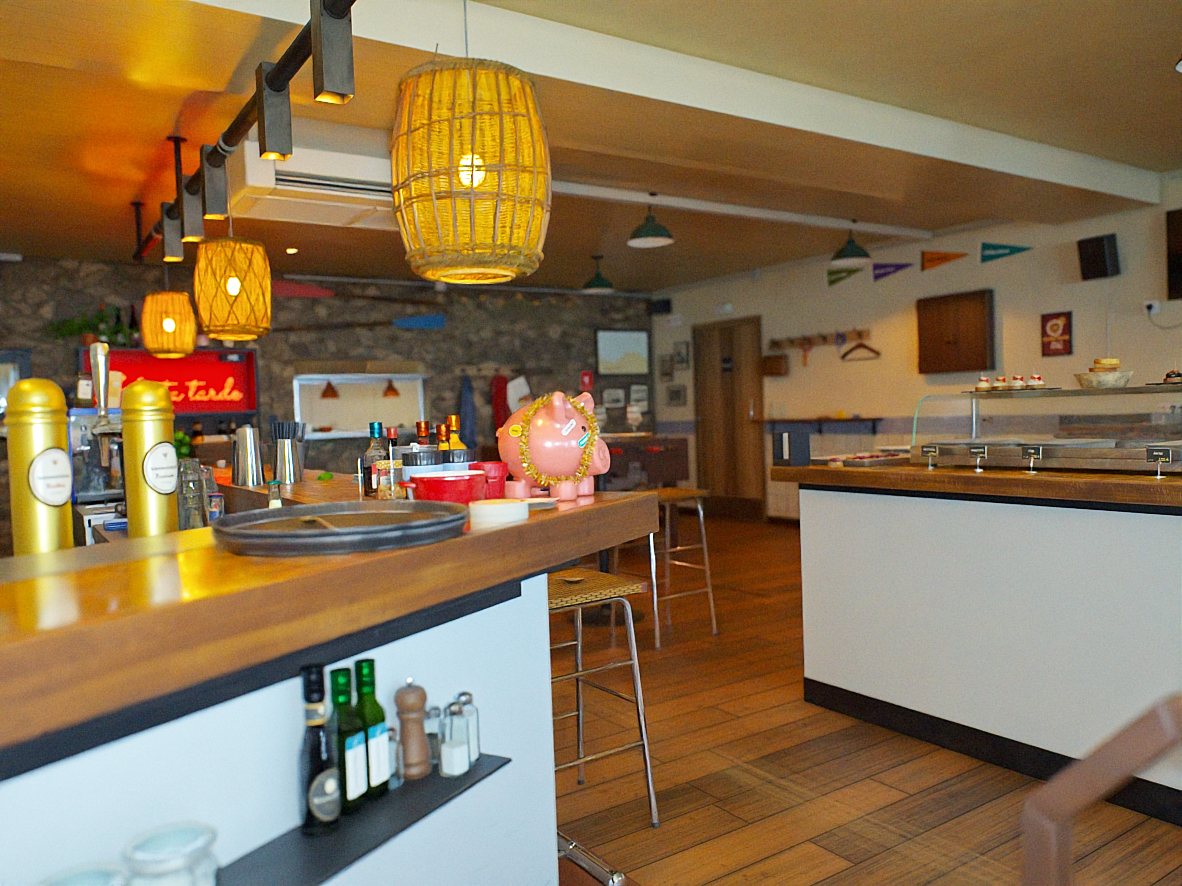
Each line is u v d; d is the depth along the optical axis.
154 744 1.050
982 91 4.109
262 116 2.764
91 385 3.872
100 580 1.111
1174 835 2.376
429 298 8.761
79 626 0.856
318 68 2.287
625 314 10.090
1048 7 3.243
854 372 7.915
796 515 8.577
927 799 2.643
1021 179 4.985
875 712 3.263
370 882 1.361
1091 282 6.174
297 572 1.117
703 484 9.695
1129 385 5.999
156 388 1.591
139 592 1.020
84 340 6.900
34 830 0.929
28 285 6.902
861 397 7.864
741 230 6.903
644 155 4.244
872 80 3.916
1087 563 2.603
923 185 5.041
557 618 5.142
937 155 4.469
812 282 8.269
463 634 1.576
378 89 3.269
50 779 0.944
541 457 1.868
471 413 8.844
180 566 1.199
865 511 3.264
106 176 4.794
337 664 1.309
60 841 0.952
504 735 1.681
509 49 3.111
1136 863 2.242
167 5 2.558
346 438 8.306
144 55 2.896
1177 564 2.403
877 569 3.232
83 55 2.878
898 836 2.425
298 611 1.091
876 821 2.516
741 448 9.171
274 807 1.203
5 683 0.794
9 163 4.500
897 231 6.944
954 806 2.591
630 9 3.136
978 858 2.294
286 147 2.785
